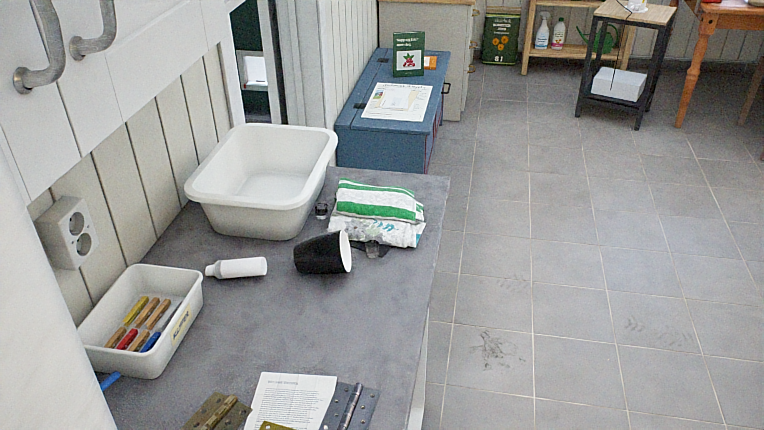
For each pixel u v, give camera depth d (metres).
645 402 2.045
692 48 4.307
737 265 2.618
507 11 4.325
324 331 1.093
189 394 0.982
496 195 3.089
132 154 1.208
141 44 0.627
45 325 0.080
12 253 0.073
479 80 4.297
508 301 2.454
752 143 3.499
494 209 2.988
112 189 1.146
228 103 1.607
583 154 3.423
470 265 2.641
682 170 3.265
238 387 0.993
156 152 1.288
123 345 1.048
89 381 0.091
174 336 1.041
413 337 1.078
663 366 2.170
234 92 1.622
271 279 1.210
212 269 1.197
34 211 0.950
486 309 2.418
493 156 3.414
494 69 4.460
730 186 3.130
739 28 3.300
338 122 2.758
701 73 4.350
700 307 2.412
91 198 1.087
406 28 3.512
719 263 2.631
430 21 3.464
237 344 1.070
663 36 3.576
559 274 2.585
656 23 3.297
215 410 0.950
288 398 0.972
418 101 2.921
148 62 0.643
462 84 3.677
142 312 1.114
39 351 0.079
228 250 1.288
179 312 1.039
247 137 1.504
